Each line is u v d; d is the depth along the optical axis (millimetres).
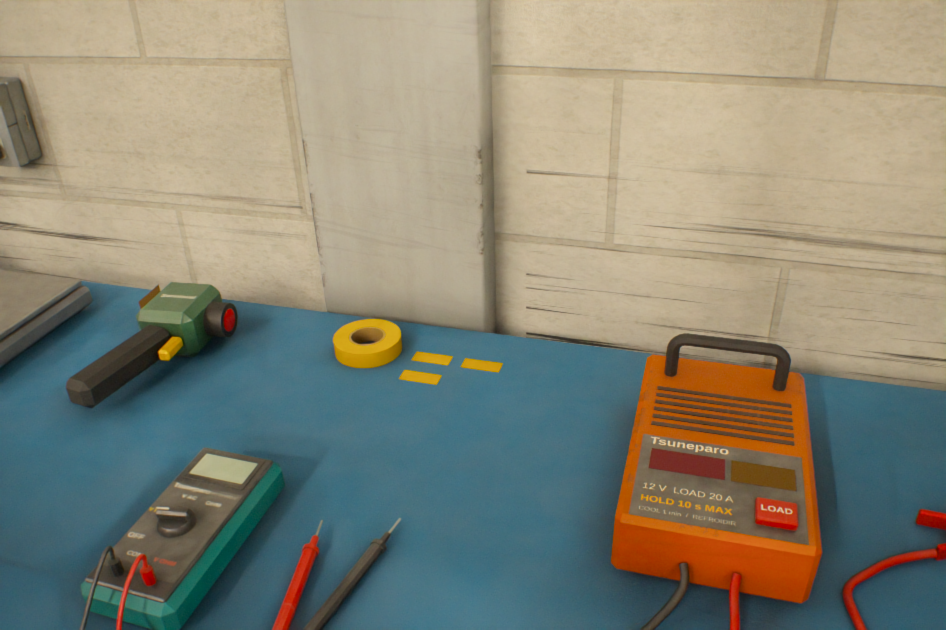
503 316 1008
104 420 818
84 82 1017
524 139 882
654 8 773
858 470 714
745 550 564
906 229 807
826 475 710
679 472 623
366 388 856
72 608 603
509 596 604
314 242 1037
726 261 884
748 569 572
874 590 594
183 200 1066
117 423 813
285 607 586
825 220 828
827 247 841
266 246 1064
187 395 854
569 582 614
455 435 780
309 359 910
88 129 1053
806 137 792
